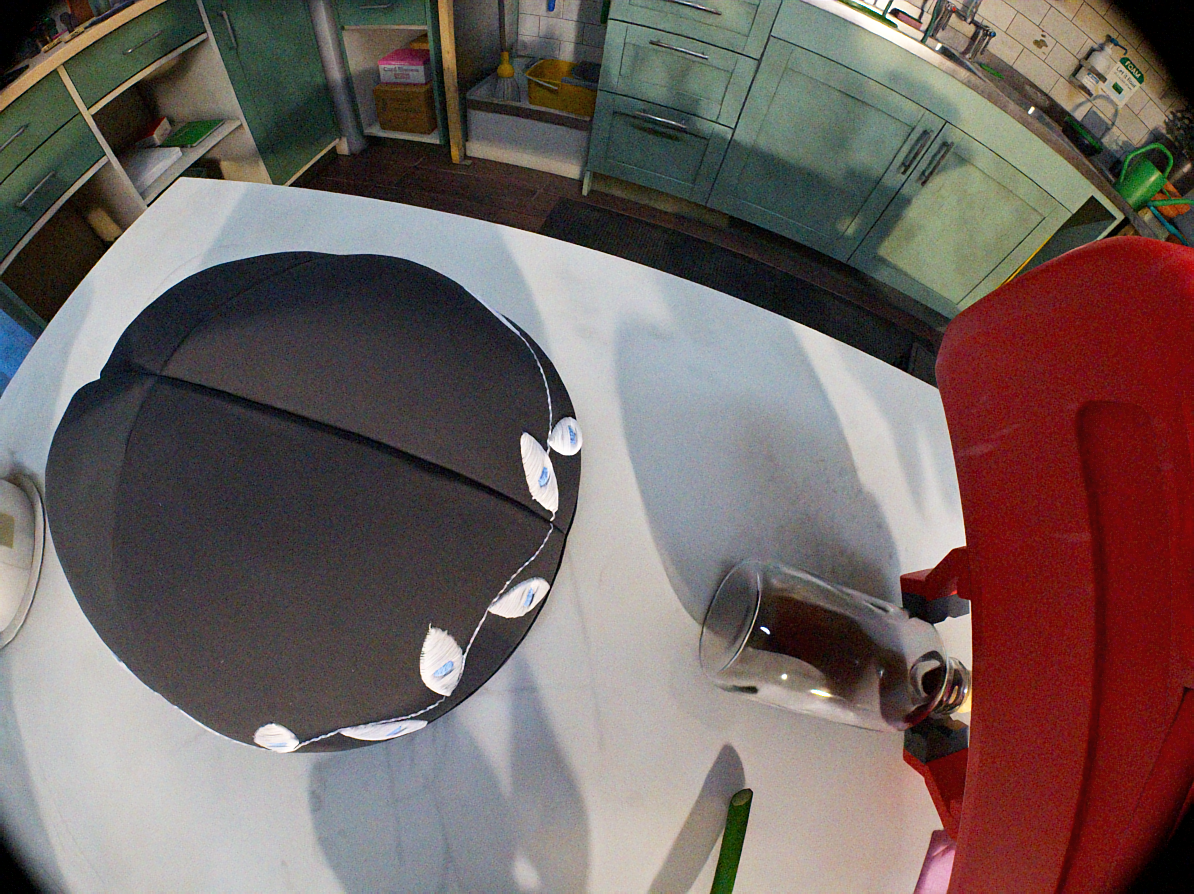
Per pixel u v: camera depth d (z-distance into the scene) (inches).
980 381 2.91
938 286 51.73
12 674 3.30
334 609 2.65
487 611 3.73
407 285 3.21
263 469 2.47
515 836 4.02
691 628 5.22
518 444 3.90
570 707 4.71
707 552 5.63
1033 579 2.40
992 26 31.34
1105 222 30.74
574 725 4.63
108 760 3.35
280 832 3.58
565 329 6.78
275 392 2.57
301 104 46.19
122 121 33.86
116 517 2.14
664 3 33.78
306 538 2.54
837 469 6.36
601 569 5.40
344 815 3.83
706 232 60.15
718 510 5.88
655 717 4.75
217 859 3.22
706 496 5.94
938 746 3.98
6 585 3.47
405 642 3.10
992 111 29.06
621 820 4.21
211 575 2.23
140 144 34.28
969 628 5.52
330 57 44.88
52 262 32.99
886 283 55.19
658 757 4.56
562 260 7.39
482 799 4.16
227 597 2.27
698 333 7.07
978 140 32.59
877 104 35.15
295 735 2.99
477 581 3.53
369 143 62.24
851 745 4.73
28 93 13.68
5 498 3.77
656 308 7.17
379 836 3.80
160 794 3.39
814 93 37.38
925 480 6.51
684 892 3.86
